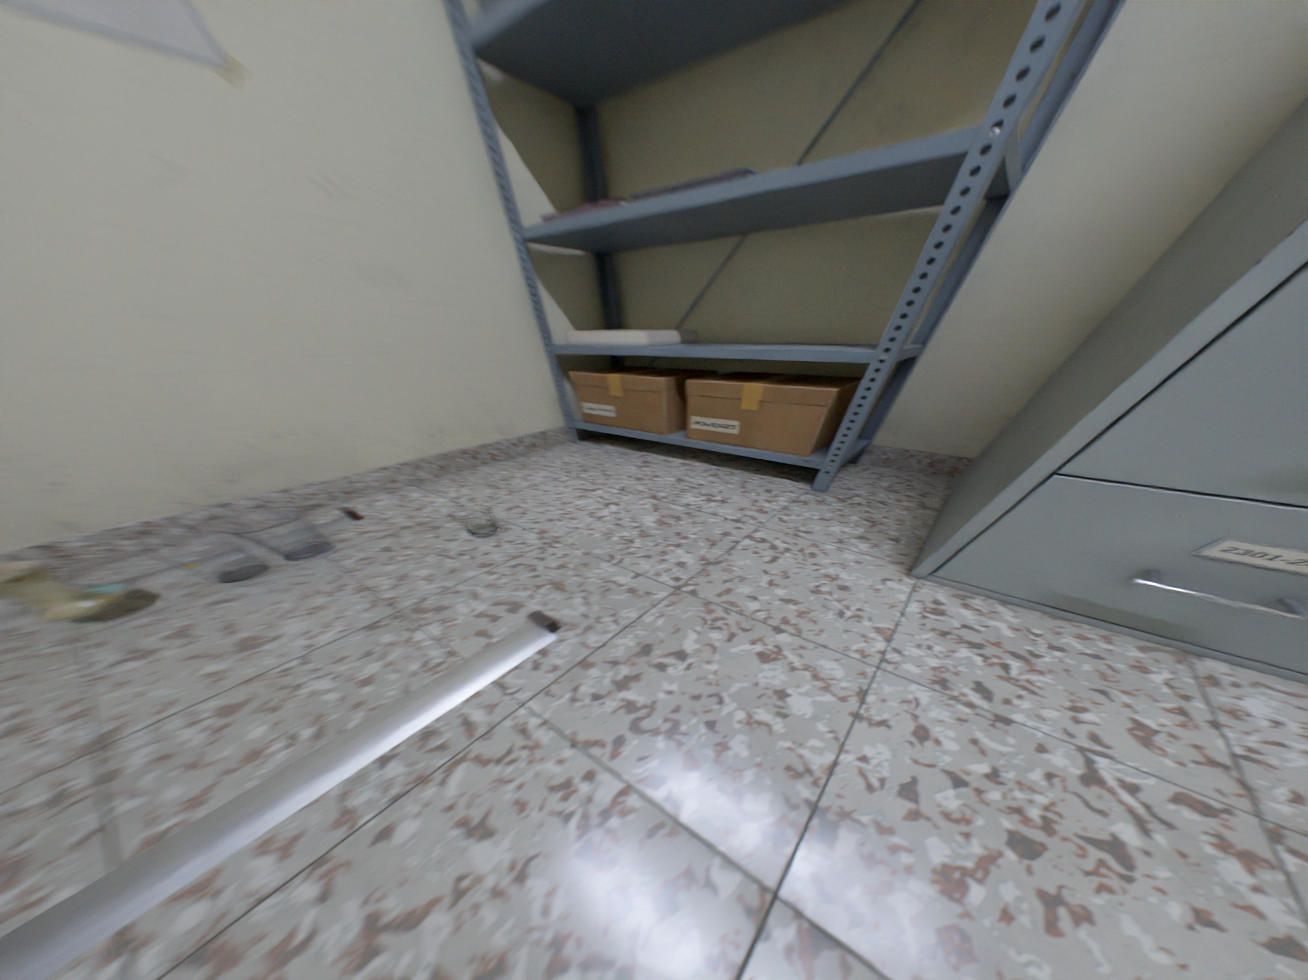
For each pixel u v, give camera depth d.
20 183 0.465
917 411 0.951
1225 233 0.364
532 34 0.615
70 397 0.576
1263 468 0.324
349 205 0.673
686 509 0.872
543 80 0.730
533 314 1.030
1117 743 0.377
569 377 1.238
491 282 0.910
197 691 0.447
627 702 0.426
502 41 0.629
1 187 0.458
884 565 0.659
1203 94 0.489
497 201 0.828
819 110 0.669
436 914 0.274
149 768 0.369
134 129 0.497
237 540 0.772
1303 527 0.338
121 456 0.645
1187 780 0.346
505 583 0.628
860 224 0.751
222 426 0.713
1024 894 0.279
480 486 1.018
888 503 0.885
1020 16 0.514
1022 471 0.429
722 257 0.924
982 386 0.842
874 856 0.300
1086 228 0.614
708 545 0.728
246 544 0.757
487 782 0.353
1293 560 0.357
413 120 0.671
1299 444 0.304
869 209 0.677
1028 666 0.462
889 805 0.331
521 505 0.905
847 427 0.786
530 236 0.848
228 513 0.786
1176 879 0.285
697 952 0.255
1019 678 0.447
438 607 0.576
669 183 0.868
